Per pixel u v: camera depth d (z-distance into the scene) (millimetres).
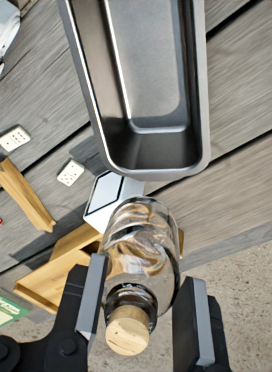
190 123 503
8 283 870
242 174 553
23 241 750
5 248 776
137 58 457
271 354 2479
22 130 553
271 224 1052
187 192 594
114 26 436
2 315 947
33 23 449
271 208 589
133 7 418
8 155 599
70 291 137
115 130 485
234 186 571
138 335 132
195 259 1210
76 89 500
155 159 494
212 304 149
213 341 135
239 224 624
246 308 2159
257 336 2351
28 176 624
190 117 499
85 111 521
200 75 387
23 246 761
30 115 540
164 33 432
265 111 479
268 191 567
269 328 2266
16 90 515
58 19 441
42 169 608
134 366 2947
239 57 438
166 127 517
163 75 467
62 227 701
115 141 489
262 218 607
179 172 478
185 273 2017
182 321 146
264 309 2138
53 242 737
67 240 692
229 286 2041
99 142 465
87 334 121
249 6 408
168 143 506
